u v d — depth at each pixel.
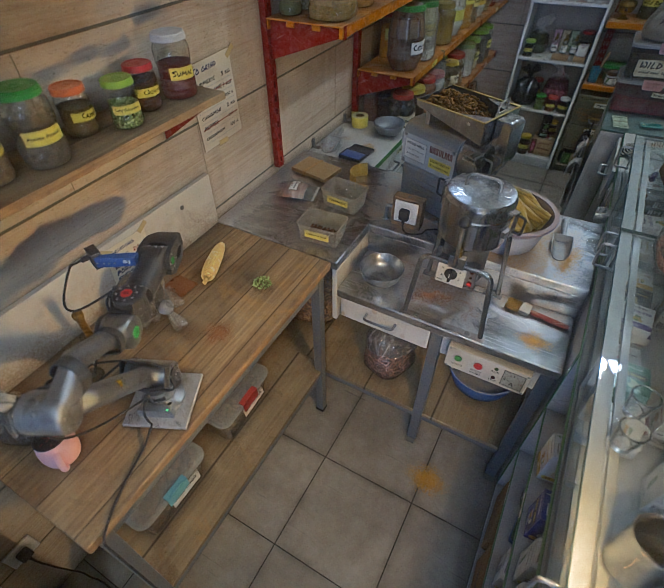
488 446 1.735
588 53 3.250
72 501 0.926
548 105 3.348
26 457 0.998
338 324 2.172
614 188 1.719
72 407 0.662
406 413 2.062
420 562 1.621
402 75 2.096
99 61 1.061
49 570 1.511
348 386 2.175
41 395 0.658
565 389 1.276
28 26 0.909
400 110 2.284
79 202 1.140
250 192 1.790
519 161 3.730
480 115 1.418
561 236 1.504
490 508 1.702
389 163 2.129
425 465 1.882
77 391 0.676
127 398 1.104
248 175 1.739
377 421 2.036
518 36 3.373
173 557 1.362
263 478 1.855
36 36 0.928
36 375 1.160
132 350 1.214
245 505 1.777
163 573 1.332
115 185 1.218
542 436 1.295
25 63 0.926
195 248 1.533
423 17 1.994
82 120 0.964
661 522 0.627
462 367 1.447
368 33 2.206
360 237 1.582
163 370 0.988
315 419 2.049
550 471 1.165
